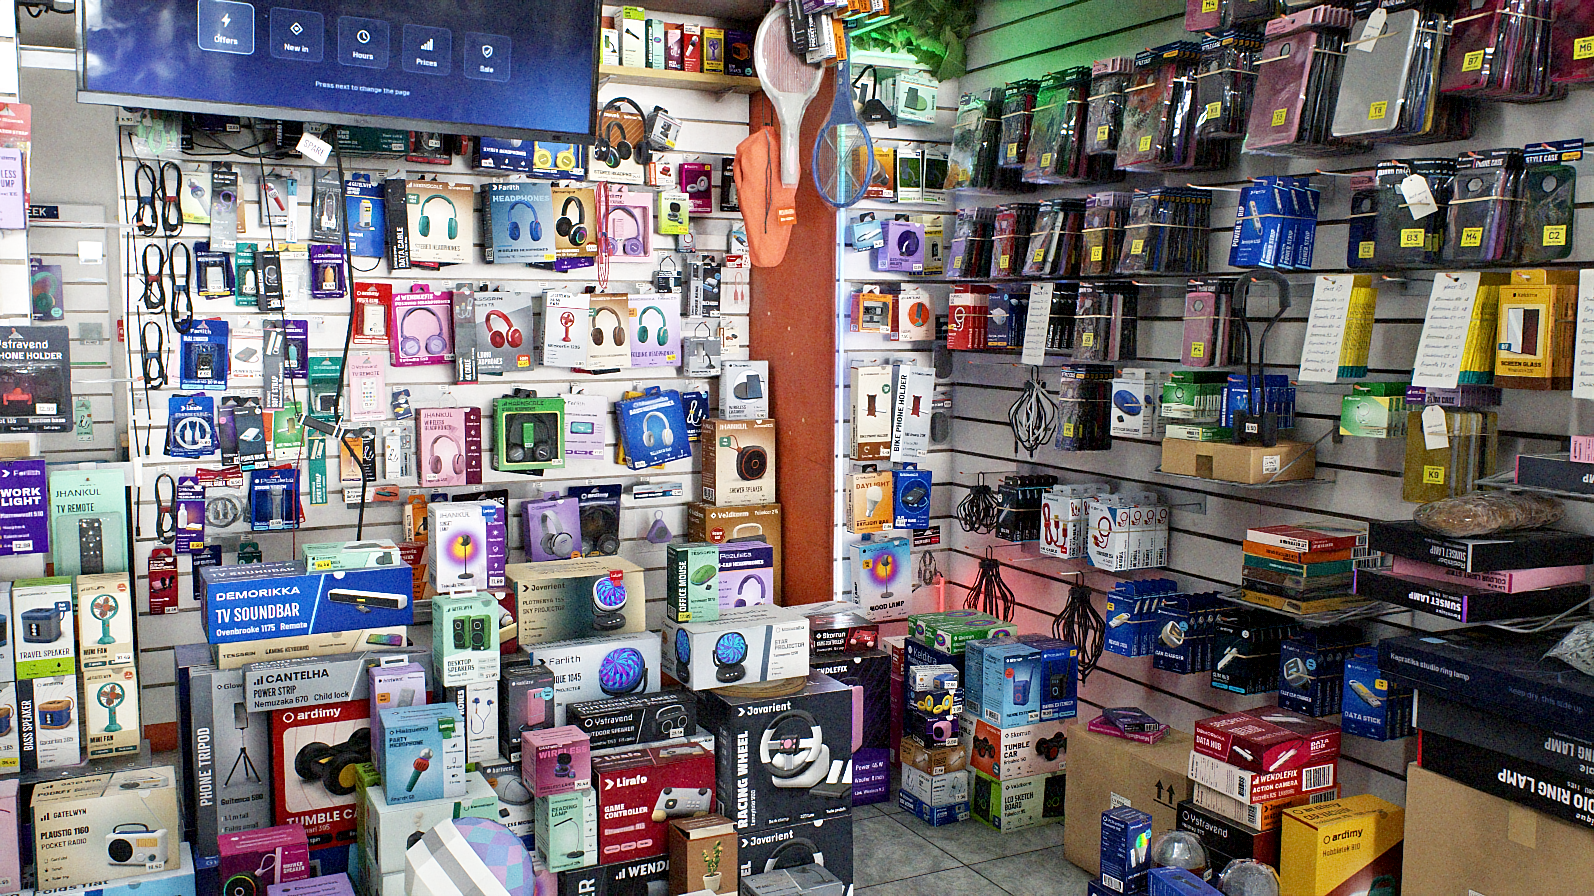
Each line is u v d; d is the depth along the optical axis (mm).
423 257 3742
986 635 3361
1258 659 2850
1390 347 2690
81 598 2367
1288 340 2919
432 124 2663
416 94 2639
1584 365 2137
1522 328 2221
